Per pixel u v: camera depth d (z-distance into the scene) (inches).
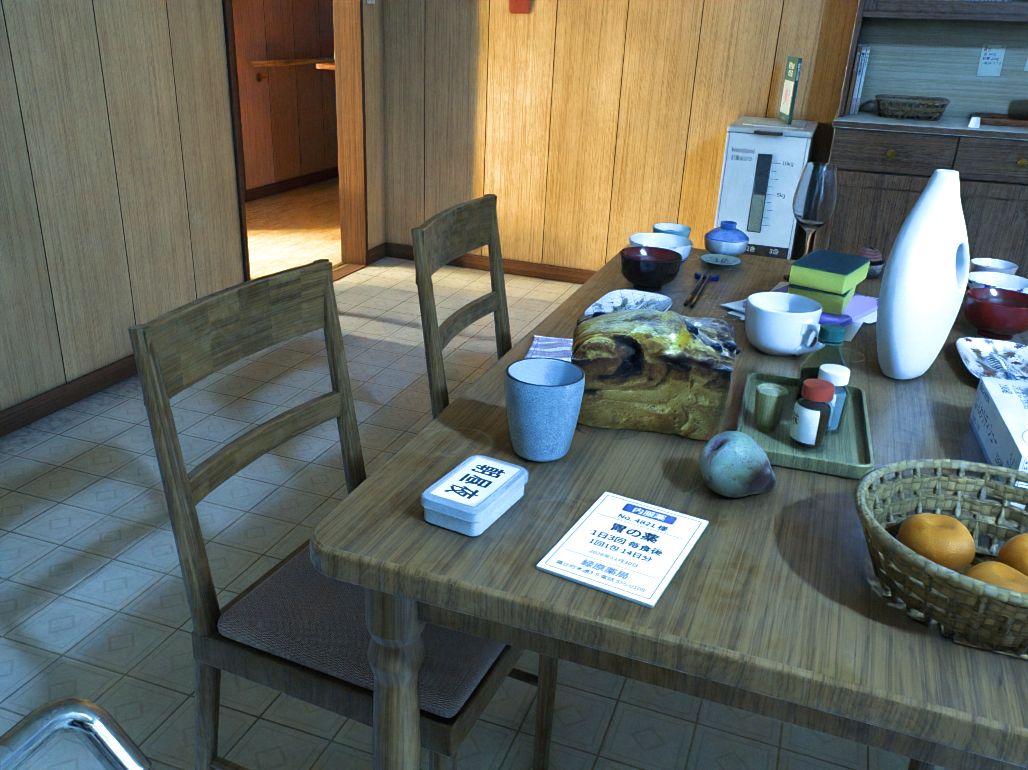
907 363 51.99
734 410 47.93
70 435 105.83
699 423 43.82
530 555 34.34
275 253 184.60
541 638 35.16
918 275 49.30
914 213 49.32
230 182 135.85
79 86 107.15
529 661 72.68
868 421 45.61
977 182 129.76
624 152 162.79
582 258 172.47
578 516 37.15
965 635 30.90
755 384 50.92
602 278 70.64
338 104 168.83
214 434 107.63
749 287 70.04
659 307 62.75
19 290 104.06
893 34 141.97
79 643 72.60
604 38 157.21
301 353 133.39
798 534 36.65
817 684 28.83
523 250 176.05
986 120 132.66
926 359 52.59
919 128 129.44
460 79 168.51
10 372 104.84
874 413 48.39
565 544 34.85
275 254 183.88
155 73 118.05
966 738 27.71
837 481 41.04
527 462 41.37
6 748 18.97
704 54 152.61
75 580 80.19
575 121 163.87
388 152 178.66
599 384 44.03
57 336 110.25
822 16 144.82
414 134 175.46
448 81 169.44
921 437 45.84
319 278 55.39
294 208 224.67
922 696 28.22
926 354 52.30
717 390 42.78
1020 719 27.54
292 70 238.27
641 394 43.95
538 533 35.80
